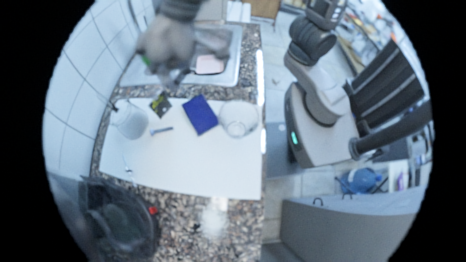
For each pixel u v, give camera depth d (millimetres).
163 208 282
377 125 322
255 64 450
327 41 255
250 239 277
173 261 232
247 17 659
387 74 226
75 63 144
